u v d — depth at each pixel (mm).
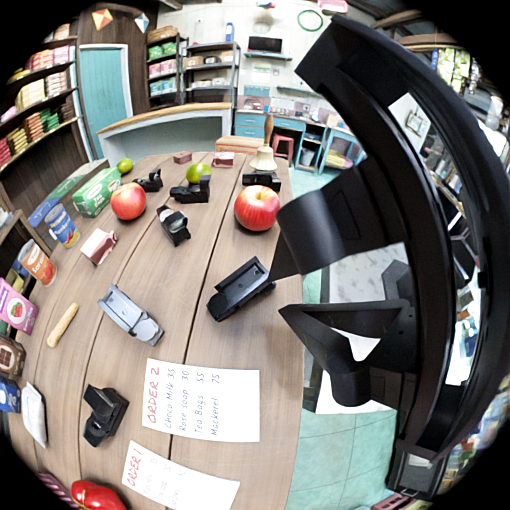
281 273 82
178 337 183
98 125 1038
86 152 1015
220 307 183
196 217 308
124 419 109
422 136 1443
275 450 111
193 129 1298
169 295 214
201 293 221
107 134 898
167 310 201
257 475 89
